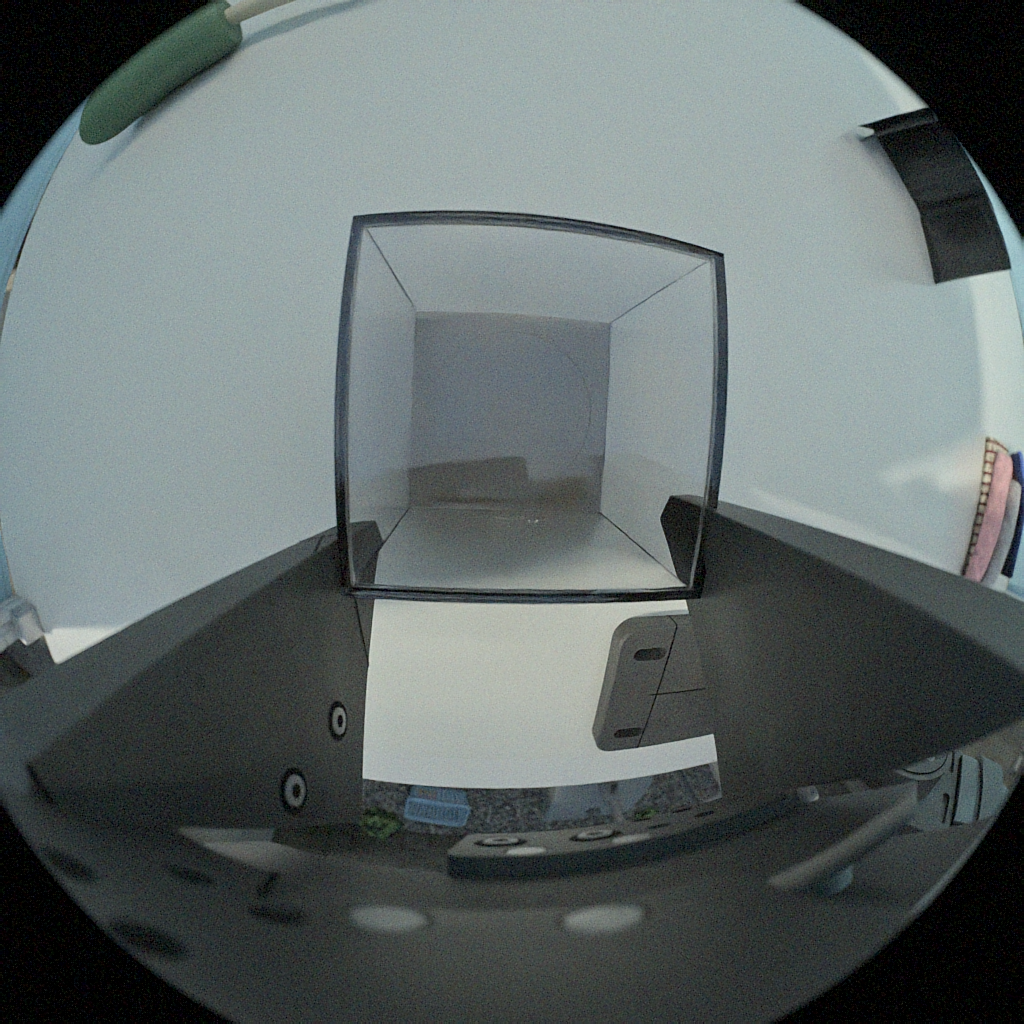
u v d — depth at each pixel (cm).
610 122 11.8
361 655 8.3
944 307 13.9
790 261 13.6
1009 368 15.3
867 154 11.0
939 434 16.1
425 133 11.7
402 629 16.3
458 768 18.8
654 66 10.5
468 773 18.9
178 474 14.2
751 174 12.4
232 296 12.8
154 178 10.1
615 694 16.5
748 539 6.0
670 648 16.2
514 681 17.2
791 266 13.6
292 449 14.4
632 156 12.3
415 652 16.6
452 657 16.8
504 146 12.1
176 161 10.1
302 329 13.4
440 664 16.8
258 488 14.7
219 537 15.0
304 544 7.6
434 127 11.6
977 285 13.0
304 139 11.1
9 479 12.6
